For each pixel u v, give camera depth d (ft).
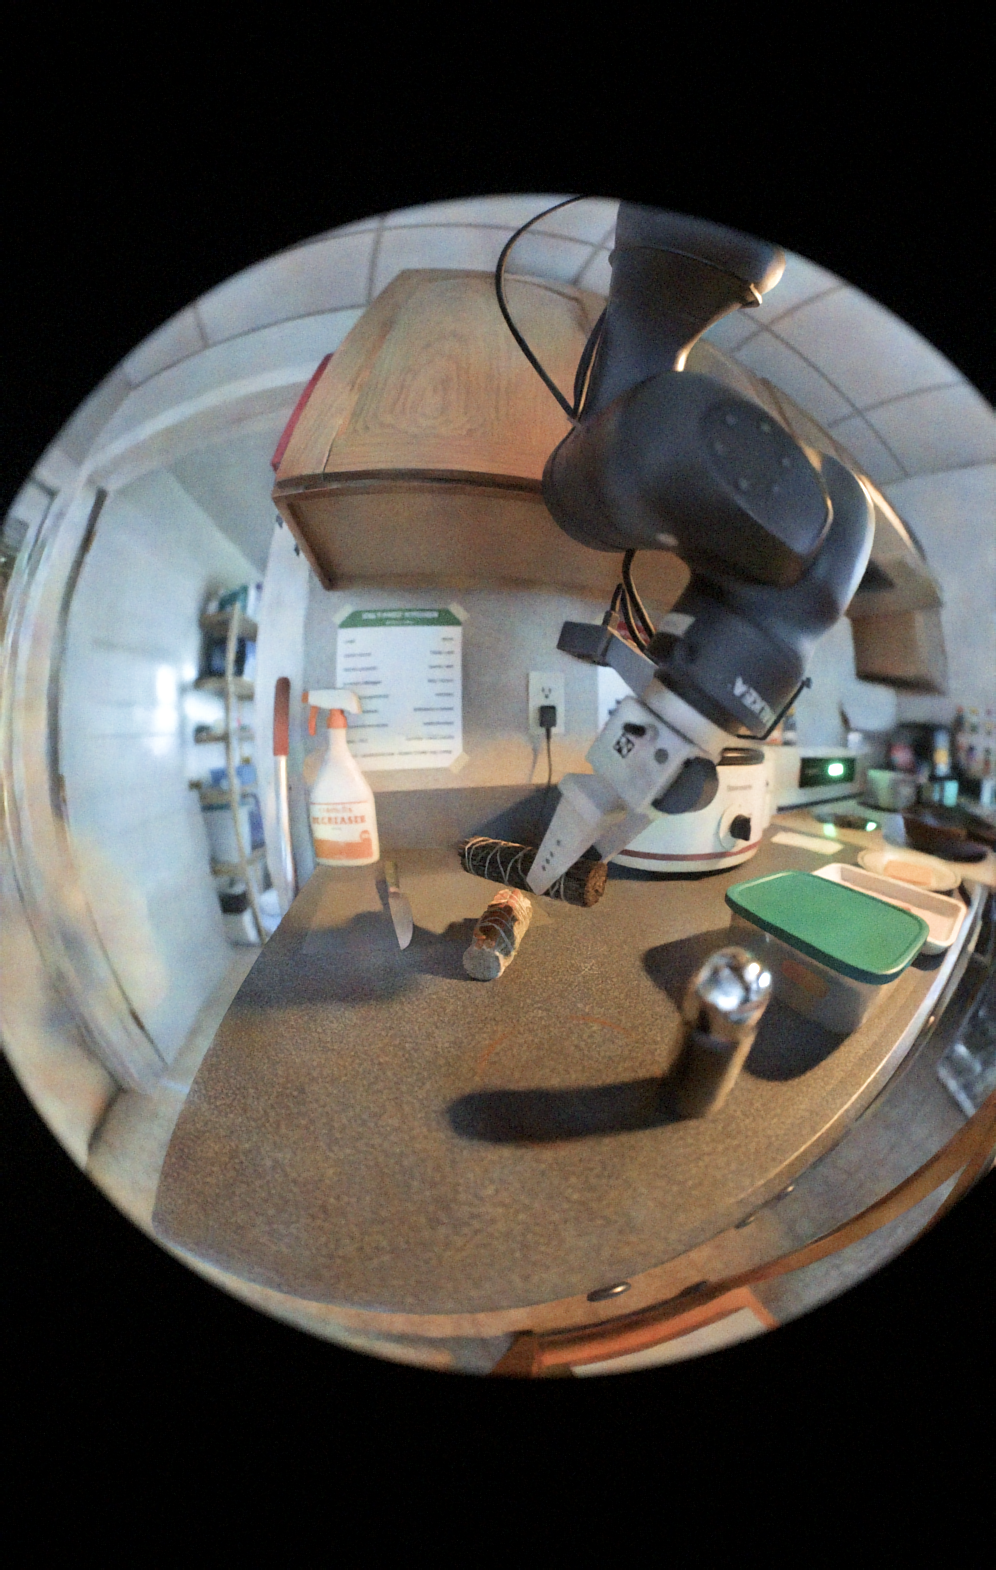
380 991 0.784
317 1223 0.165
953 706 2.857
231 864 4.814
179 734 3.640
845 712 3.251
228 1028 0.514
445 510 1.198
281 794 1.584
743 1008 0.370
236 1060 0.436
